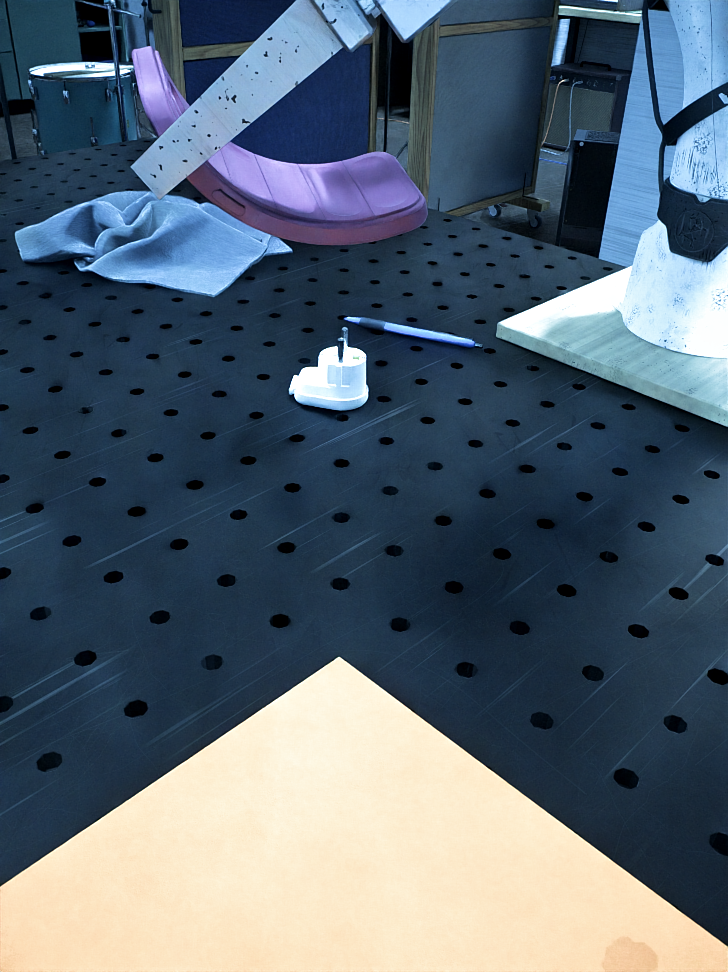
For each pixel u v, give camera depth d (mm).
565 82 4978
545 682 483
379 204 428
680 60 2020
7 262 1019
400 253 1094
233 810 408
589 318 881
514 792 421
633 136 2169
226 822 403
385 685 478
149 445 682
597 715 464
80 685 471
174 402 742
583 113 4978
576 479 658
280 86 332
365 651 499
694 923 367
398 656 497
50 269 1003
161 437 693
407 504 624
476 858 391
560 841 399
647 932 364
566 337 840
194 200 1255
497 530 601
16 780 419
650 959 354
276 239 1107
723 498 642
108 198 1134
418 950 355
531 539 593
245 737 444
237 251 1021
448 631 515
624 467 675
